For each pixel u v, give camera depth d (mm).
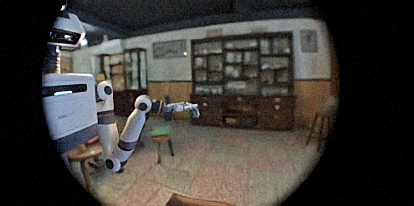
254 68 2985
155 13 3044
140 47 3612
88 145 1296
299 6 2520
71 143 383
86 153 1137
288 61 2737
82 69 5017
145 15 3114
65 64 5074
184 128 2997
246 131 2712
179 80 3616
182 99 3626
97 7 2491
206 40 3117
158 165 1700
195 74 3451
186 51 3511
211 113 2996
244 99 2748
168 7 2794
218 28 2977
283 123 2520
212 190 1262
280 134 2438
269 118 2607
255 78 2992
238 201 1094
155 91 3891
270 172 1443
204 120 3059
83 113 442
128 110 3788
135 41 4030
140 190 1255
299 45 2650
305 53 2619
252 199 1093
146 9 2821
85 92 457
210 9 2934
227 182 1362
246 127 2824
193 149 2105
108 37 4408
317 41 2505
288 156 1706
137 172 1543
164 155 1943
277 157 1724
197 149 2102
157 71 3838
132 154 1949
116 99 3920
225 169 1588
